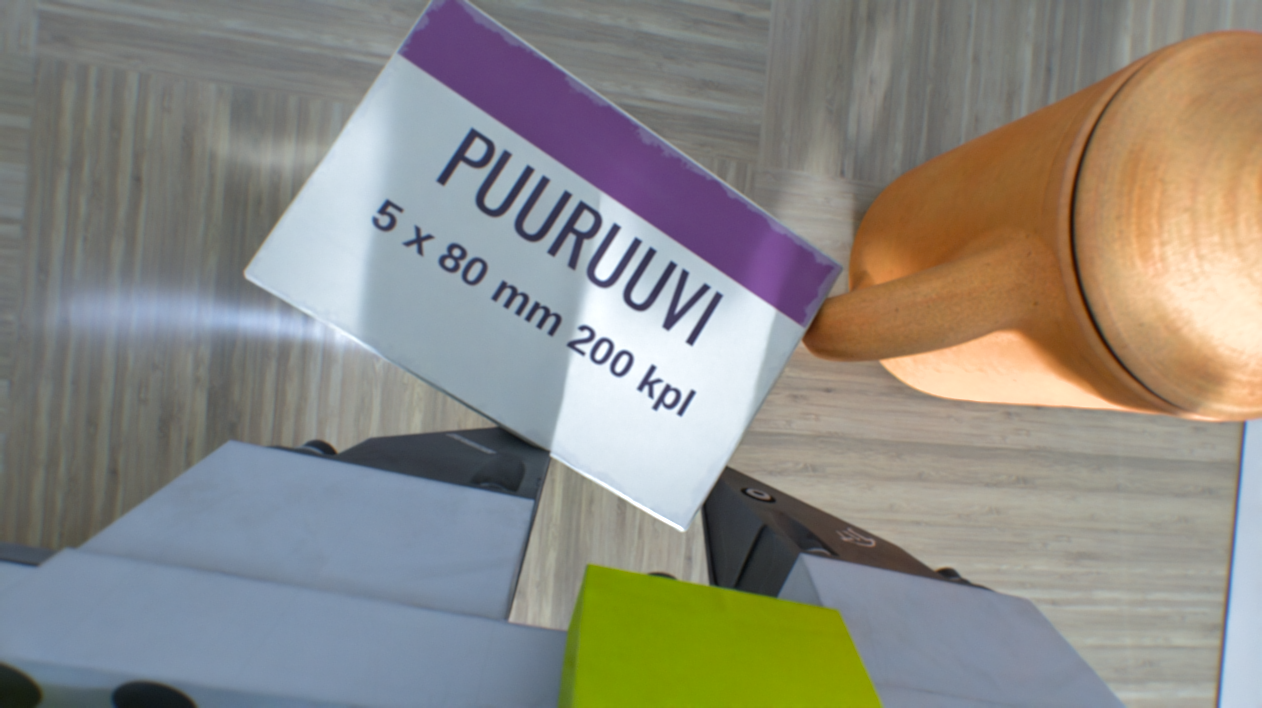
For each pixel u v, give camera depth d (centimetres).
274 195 15.2
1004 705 5.9
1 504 14.3
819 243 17.8
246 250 15.1
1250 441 20.4
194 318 15.0
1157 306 9.4
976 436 18.9
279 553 5.2
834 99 17.8
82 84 14.4
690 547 17.3
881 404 18.3
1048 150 10.3
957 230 12.3
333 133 15.4
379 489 6.5
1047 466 19.3
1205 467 20.4
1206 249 8.9
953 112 18.5
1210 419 10.3
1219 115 9.1
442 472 7.7
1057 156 10.0
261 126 15.1
